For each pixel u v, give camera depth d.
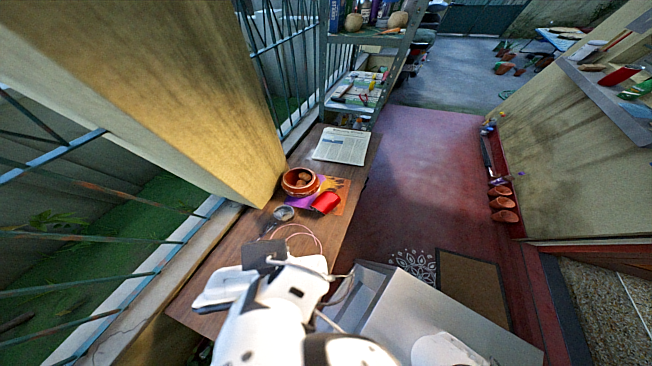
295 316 0.175
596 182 0.941
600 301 0.999
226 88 0.301
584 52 1.218
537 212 1.151
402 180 1.606
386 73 1.159
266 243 0.248
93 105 0.206
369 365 0.132
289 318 0.168
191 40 0.224
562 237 0.989
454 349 0.394
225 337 0.151
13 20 0.121
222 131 0.332
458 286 1.066
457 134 1.989
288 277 0.196
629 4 1.165
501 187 1.422
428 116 2.239
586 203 0.942
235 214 0.665
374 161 1.773
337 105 0.987
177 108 0.242
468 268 1.125
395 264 1.164
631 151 0.867
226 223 0.641
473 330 0.455
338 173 0.814
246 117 0.377
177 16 0.201
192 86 0.248
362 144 0.917
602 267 1.093
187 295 0.529
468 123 2.111
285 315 0.168
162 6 0.186
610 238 0.844
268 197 0.678
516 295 1.032
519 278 1.085
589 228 0.891
